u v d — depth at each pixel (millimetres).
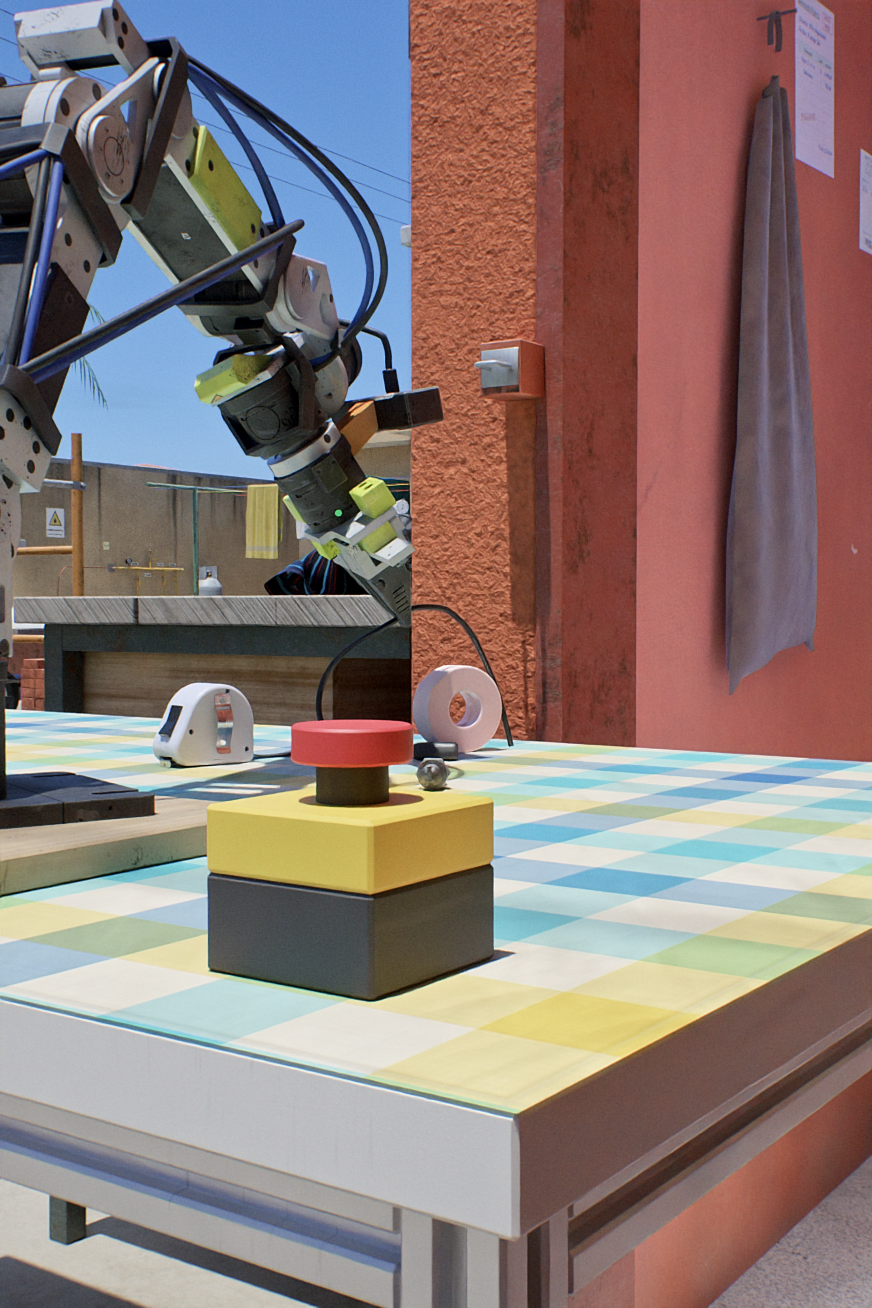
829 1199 2112
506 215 1432
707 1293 1789
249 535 11808
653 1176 441
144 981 468
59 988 460
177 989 458
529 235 1418
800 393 1864
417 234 1491
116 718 1540
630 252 1506
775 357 1796
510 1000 445
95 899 598
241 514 16526
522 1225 350
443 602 1488
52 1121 456
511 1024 419
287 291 1012
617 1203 422
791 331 1850
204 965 488
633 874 651
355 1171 375
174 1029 415
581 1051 394
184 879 640
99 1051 428
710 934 533
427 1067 381
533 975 474
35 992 455
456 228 1465
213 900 477
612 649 1493
